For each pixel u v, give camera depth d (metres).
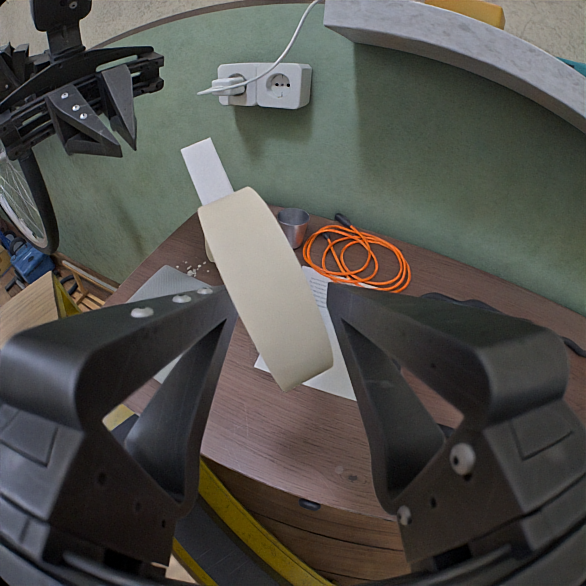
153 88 0.168
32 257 1.268
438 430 0.054
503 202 0.344
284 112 0.382
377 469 0.054
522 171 0.292
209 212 0.080
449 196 0.384
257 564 0.478
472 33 0.119
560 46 0.128
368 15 0.142
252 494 0.800
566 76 0.098
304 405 0.266
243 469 0.217
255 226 0.073
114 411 0.812
